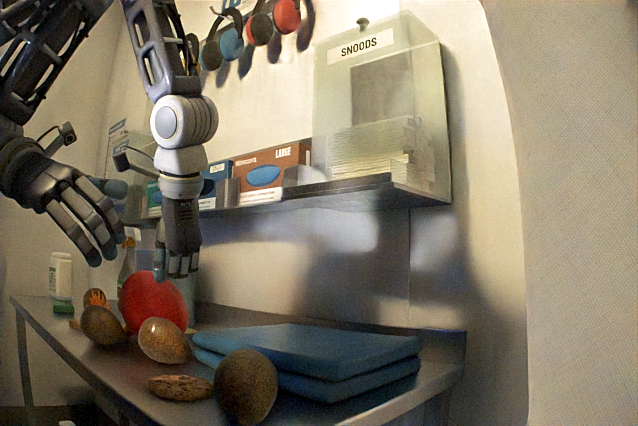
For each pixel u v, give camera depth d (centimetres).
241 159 101.1
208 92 130.2
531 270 15.5
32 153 34.0
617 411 11.2
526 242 15.9
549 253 14.8
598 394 12.0
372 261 83.1
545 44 15.4
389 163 69.9
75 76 187.1
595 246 13.5
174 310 75.1
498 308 65.4
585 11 13.9
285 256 98.5
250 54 118.4
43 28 35.2
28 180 31.1
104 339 67.7
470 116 73.2
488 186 69.6
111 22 203.1
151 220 132.7
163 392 45.3
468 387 66.2
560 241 14.5
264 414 39.0
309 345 57.9
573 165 14.6
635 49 12.5
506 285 65.1
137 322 71.3
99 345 68.6
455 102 75.4
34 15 35.9
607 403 11.6
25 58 34.5
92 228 30.9
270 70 111.2
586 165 14.2
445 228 74.0
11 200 158.2
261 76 113.4
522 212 16.4
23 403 145.6
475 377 65.7
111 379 49.0
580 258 13.9
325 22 100.2
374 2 90.8
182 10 155.8
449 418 67.2
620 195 12.9
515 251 64.9
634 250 12.2
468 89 73.9
